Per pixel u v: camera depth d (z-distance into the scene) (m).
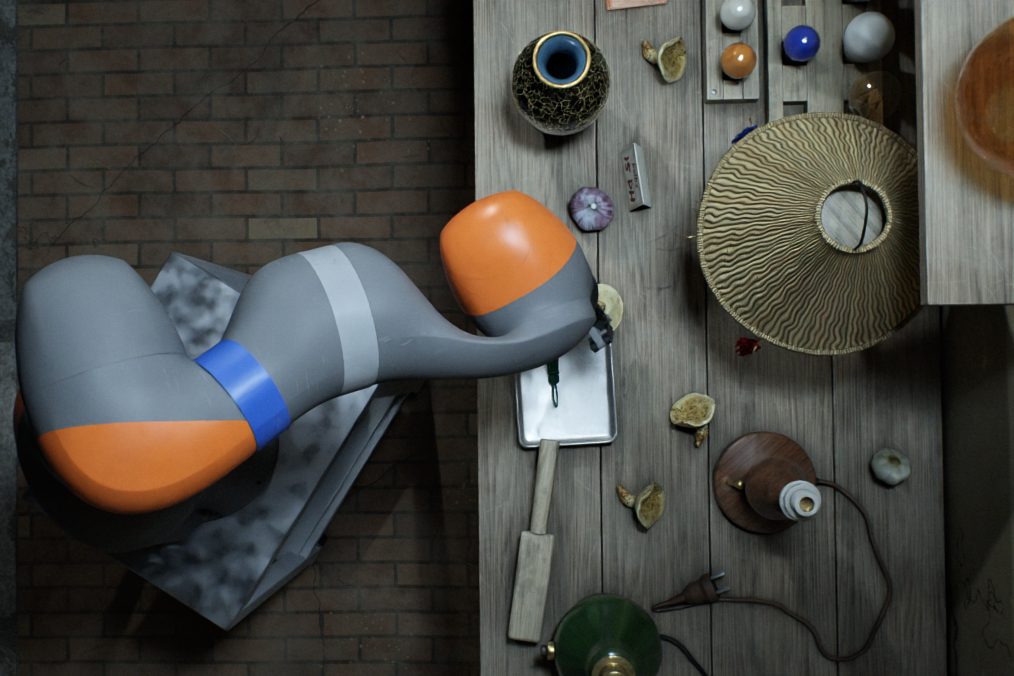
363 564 2.349
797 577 1.472
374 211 2.367
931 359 1.472
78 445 0.878
